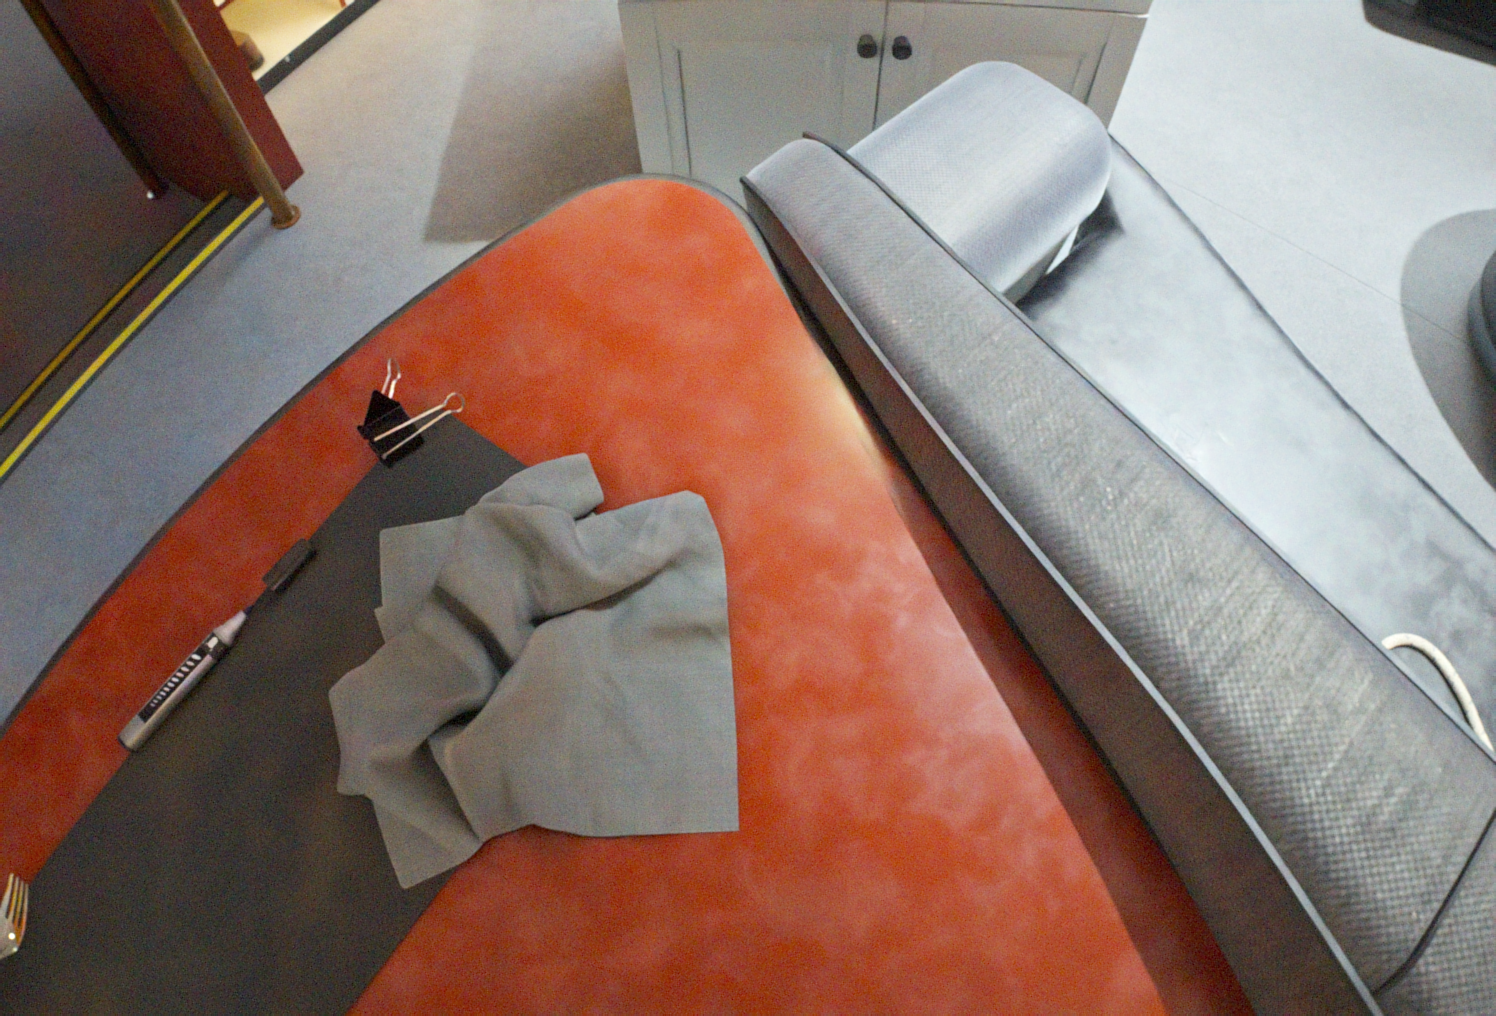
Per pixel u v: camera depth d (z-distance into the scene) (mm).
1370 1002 395
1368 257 1692
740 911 532
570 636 584
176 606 624
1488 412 1534
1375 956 400
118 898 533
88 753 578
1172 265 1141
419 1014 508
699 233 749
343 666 600
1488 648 912
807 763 569
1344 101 1890
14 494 1557
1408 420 1532
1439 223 1733
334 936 525
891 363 637
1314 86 1910
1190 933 513
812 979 514
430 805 551
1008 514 565
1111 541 532
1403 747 444
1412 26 2024
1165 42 1969
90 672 603
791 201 731
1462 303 1642
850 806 556
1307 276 1673
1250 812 454
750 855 546
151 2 1299
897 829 549
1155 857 534
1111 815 547
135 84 1871
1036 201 1025
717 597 606
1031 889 530
